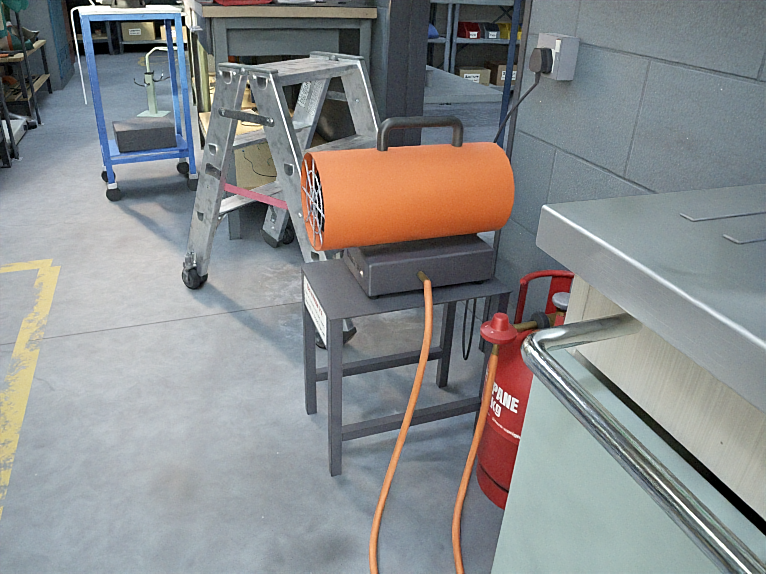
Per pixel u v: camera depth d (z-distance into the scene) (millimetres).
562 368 307
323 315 1162
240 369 1647
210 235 1941
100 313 1874
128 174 3117
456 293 1219
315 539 1161
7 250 2253
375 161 1084
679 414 339
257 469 1320
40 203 2705
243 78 1596
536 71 1219
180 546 1130
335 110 2909
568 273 1167
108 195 2730
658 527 340
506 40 5011
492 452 1199
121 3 2488
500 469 1193
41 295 1957
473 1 2351
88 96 4942
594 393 390
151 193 2870
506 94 2595
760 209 383
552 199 1348
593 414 276
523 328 1089
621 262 314
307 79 1666
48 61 5030
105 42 7704
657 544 342
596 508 395
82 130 3917
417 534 1182
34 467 1286
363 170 1065
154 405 1495
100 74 5965
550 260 1387
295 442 1402
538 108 1350
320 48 2247
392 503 1251
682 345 281
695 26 919
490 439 1197
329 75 1740
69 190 2872
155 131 2750
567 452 420
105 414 1455
